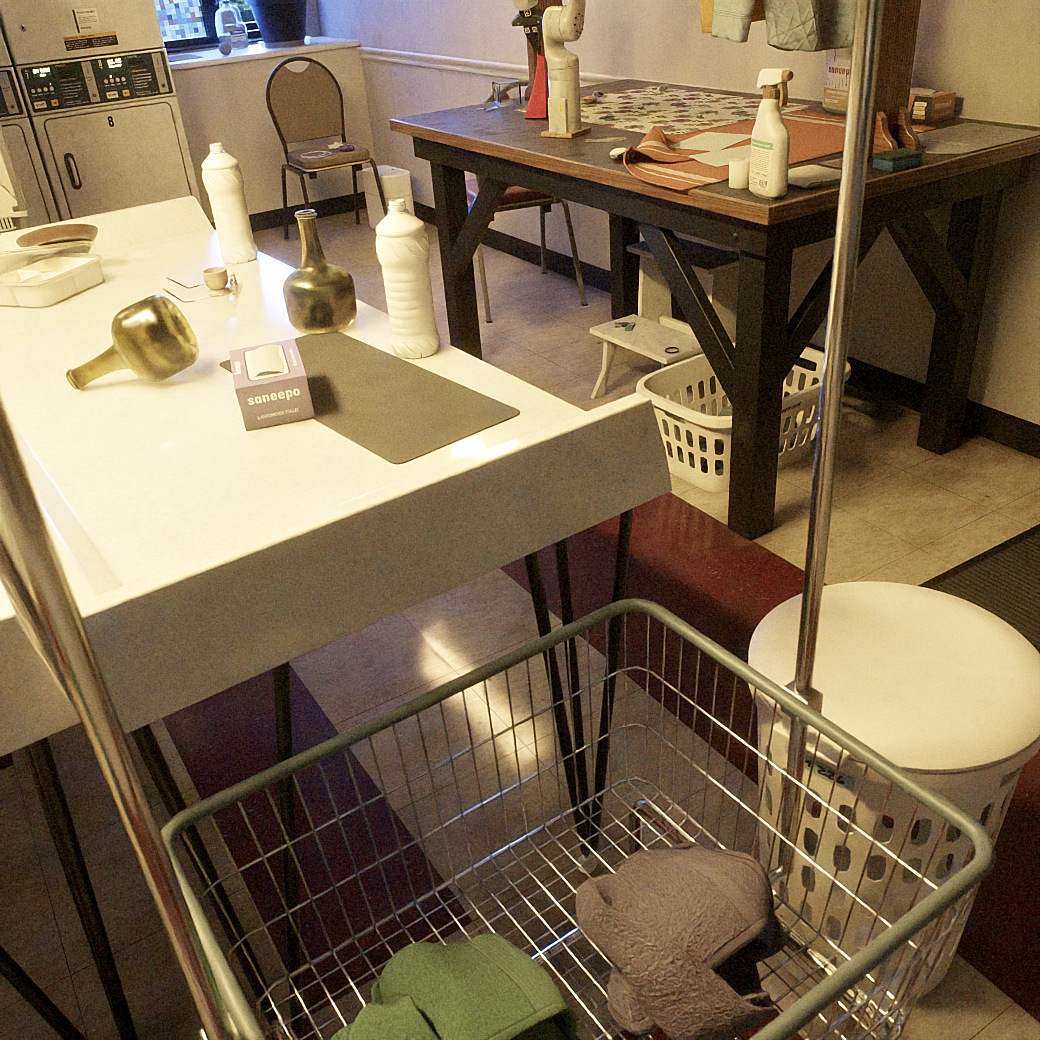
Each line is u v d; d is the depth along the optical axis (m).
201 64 5.434
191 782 2.052
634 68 3.907
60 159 4.754
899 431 3.173
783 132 2.093
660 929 1.099
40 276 2.165
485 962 1.140
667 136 2.784
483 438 1.422
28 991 1.212
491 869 1.810
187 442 1.480
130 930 1.751
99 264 2.227
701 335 2.574
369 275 5.034
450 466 1.181
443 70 5.144
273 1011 1.431
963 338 2.837
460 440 1.422
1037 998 1.529
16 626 0.982
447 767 2.038
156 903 0.737
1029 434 2.960
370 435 1.451
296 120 5.422
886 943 0.872
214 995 0.804
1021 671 1.340
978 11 2.678
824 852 1.387
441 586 1.197
